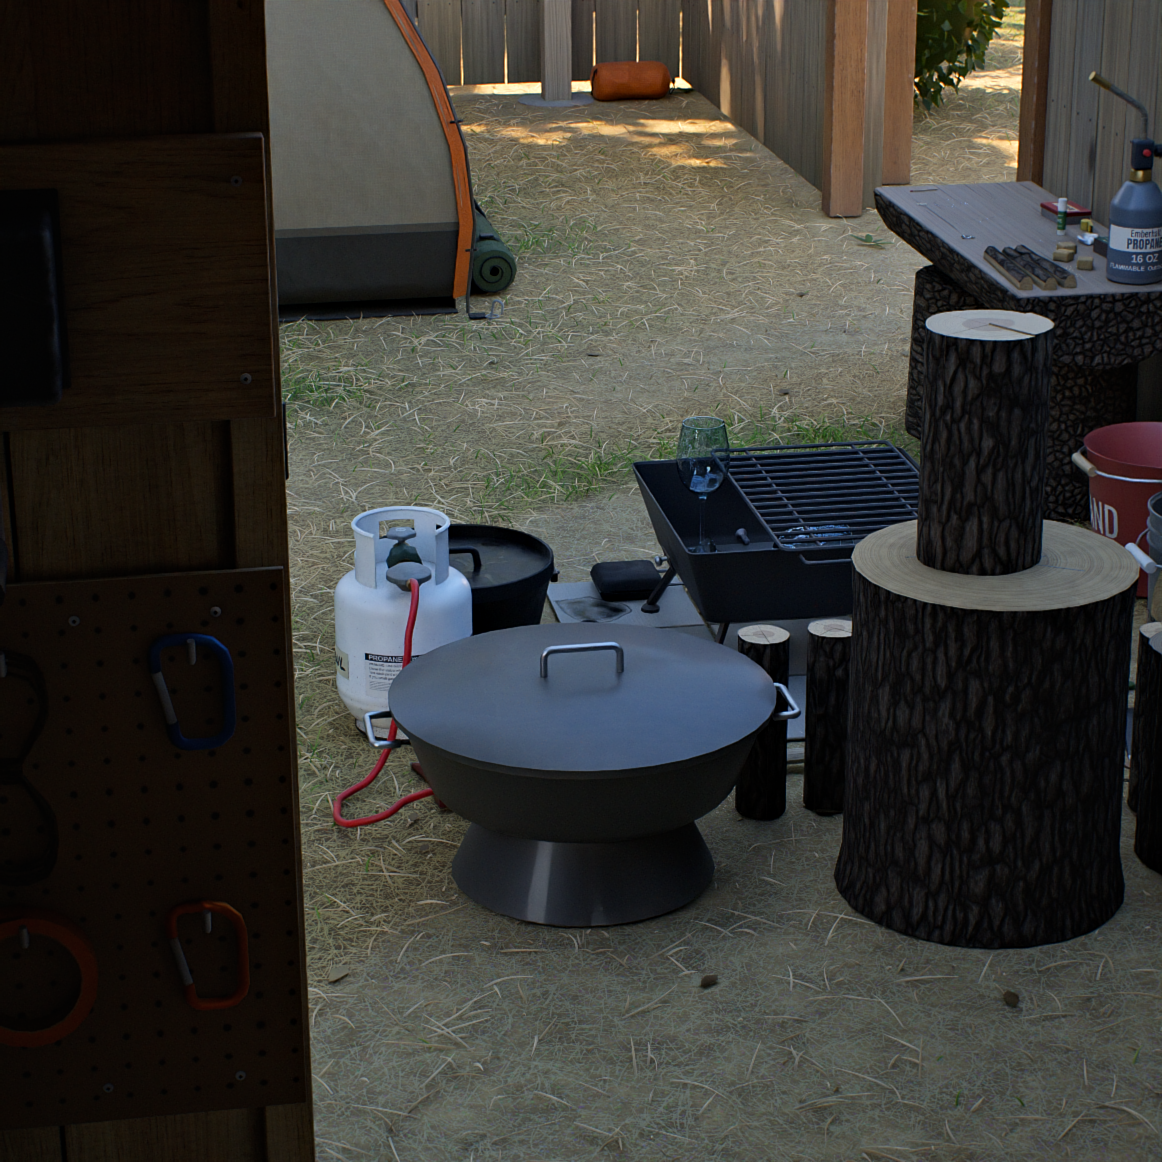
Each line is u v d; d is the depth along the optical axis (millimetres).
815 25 7426
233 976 2060
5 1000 2034
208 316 1891
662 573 4716
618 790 3336
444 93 6238
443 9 8997
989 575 3366
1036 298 4690
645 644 3635
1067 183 5556
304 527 4939
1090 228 5158
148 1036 2065
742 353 6053
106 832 2002
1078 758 3360
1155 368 5137
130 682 1966
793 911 3487
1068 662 3305
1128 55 5175
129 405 1903
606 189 7676
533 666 3553
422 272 6312
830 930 3459
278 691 1988
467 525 4457
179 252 1872
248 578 1954
